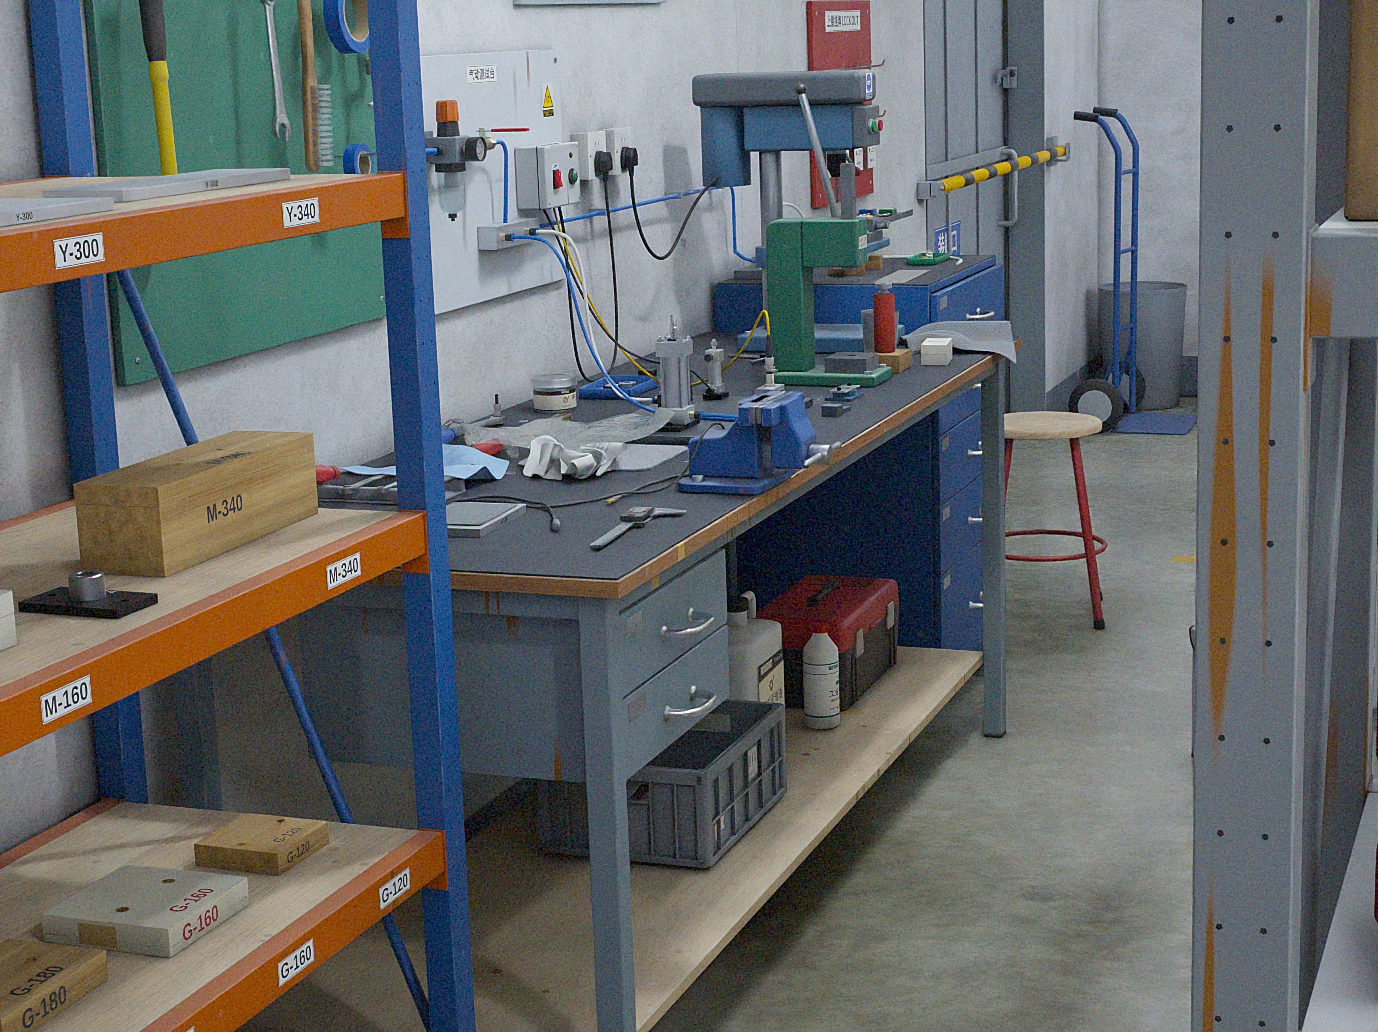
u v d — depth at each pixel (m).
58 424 2.950
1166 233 9.149
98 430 2.942
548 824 3.826
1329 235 1.107
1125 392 8.881
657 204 4.828
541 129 4.243
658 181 4.828
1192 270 9.143
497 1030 3.186
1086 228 9.015
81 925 2.541
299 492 2.760
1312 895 1.480
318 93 3.375
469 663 3.035
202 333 3.221
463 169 3.799
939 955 3.846
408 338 2.750
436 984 2.923
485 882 3.740
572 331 4.328
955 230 7.706
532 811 4.072
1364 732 1.586
